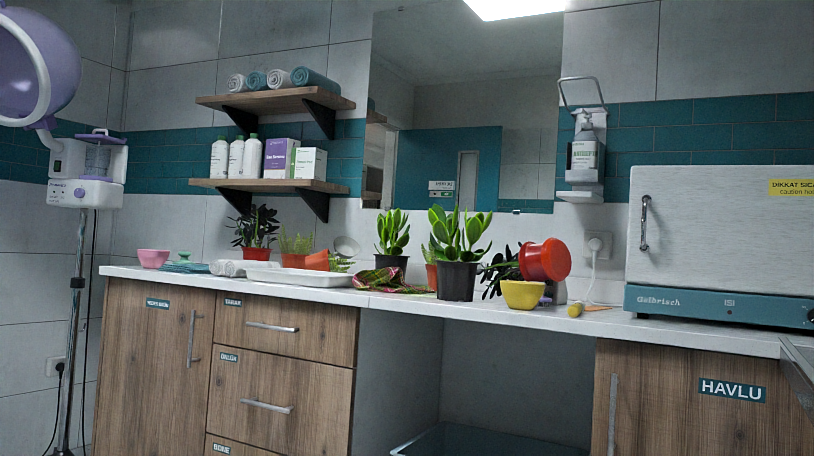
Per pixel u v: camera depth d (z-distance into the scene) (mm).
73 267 2674
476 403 1883
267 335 1627
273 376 1607
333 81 2190
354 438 1502
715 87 1633
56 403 2627
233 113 2314
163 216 2667
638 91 1729
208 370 1723
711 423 1103
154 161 2724
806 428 1033
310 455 1530
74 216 2670
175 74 2697
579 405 1731
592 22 1807
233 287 1672
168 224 2648
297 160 2089
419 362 1809
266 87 2161
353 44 2231
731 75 1616
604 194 1754
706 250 1259
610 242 1707
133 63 2847
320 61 2301
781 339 587
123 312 1921
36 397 2550
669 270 1289
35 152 2510
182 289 1799
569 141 1815
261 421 1615
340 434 1491
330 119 2221
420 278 2013
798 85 1540
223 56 2558
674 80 1684
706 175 1269
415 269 2025
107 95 2790
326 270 1925
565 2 1852
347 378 1493
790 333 1212
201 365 1738
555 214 1820
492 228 1914
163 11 2769
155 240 2681
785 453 1045
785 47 1560
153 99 2758
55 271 2603
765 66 1579
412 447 1588
